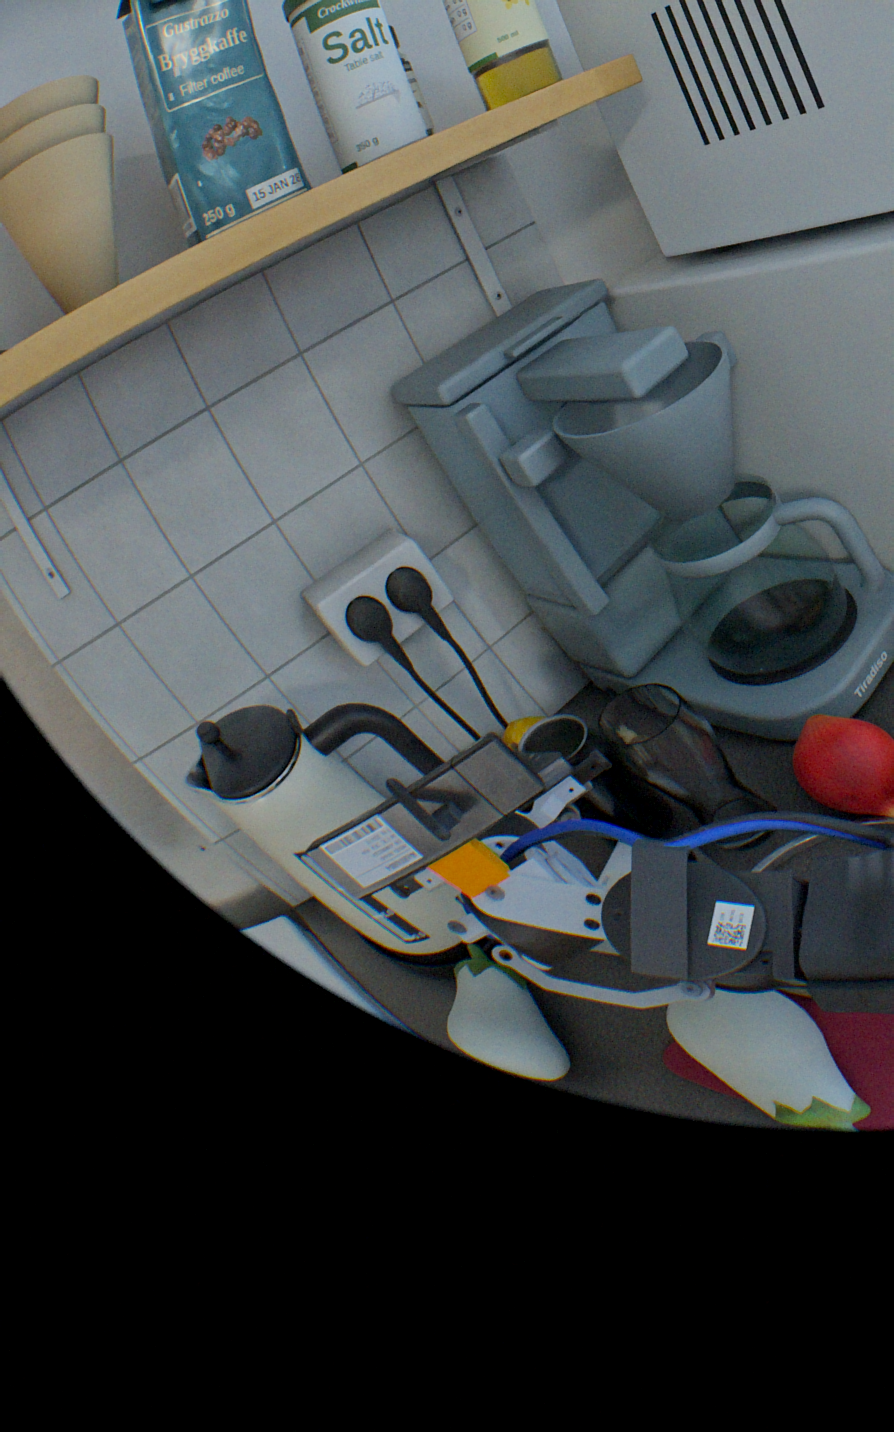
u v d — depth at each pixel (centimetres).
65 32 41.2
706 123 64.5
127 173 45.0
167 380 43.4
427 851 18.3
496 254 71.2
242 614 41.3
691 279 67.8
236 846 26.5
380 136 46.9
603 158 84.9
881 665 54.9
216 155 39.6
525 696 58.4
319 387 54.3
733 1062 15.2
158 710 29.7
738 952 16.6
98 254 32.1
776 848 39.6
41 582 25.8
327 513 51.1
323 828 26.3
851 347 61.2
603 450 50.7
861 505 66.9
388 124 47.3
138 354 41.9
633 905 18.0
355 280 59.5
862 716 51.8
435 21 72.1
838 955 16.2
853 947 16.6
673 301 69.6
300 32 45.5
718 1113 10.7
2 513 25.1
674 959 15.9
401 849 17.7
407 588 49.1
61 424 33.9
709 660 58.0
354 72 46.2
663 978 15.4
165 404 42.7
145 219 45.7
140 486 38.4
